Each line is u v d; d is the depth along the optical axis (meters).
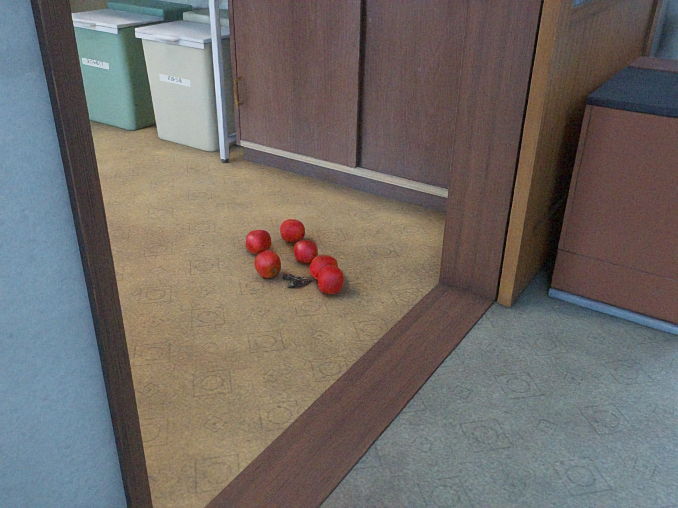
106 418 0.564
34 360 0.486
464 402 1.173
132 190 1.975
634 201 1.312
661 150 1.250
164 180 2.047
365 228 1.775
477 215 1.407
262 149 2.112
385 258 1.631
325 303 1.448
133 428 0.584
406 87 1.772
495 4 1.217
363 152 1.929
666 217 1.292
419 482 1.012
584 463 1.052
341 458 1.048
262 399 1.171
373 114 1.860
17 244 0.448
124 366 0.553
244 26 1.964
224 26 2.276
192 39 2.089
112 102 2.442
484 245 1.426
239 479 1.008
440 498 0.986
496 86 1.276
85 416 0.543
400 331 1.354
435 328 1.365
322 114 1.933
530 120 1.250
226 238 1.712
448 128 1.751
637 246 1.344
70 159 0.455
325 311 1.420
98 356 0.537
